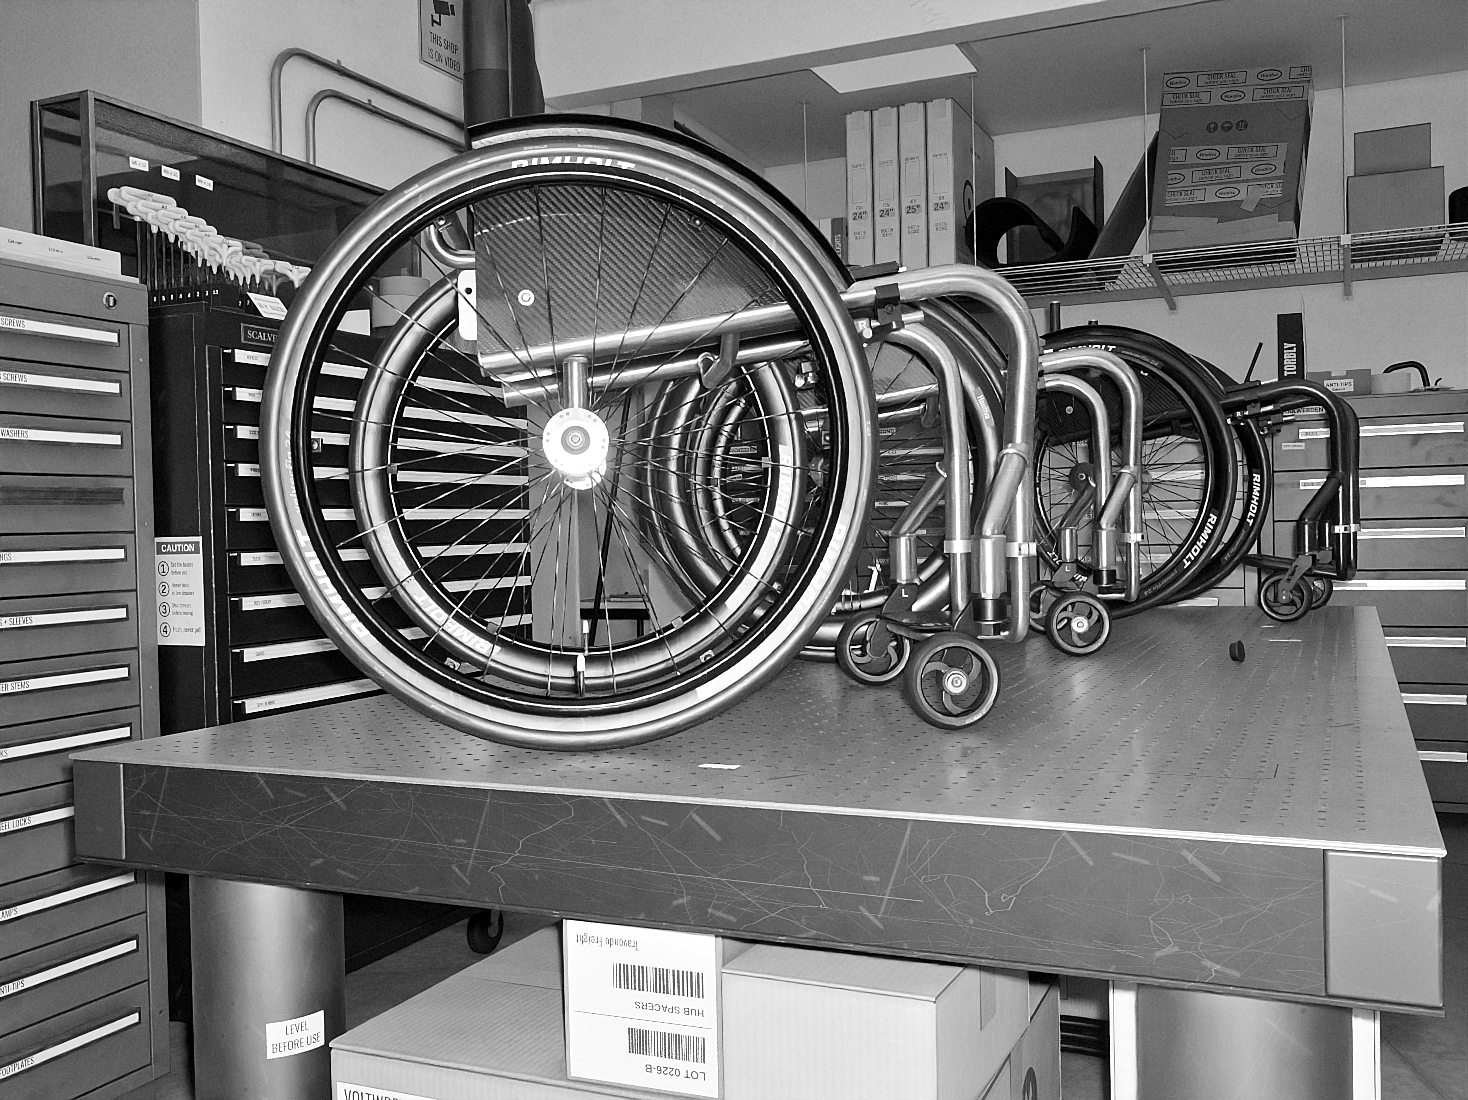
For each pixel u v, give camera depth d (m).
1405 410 4.492
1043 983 1.446
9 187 3.403
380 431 1.734
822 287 1.324
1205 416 2.687
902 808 1.013
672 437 2.079
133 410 2.471
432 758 1.283
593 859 1.115
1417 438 4.482
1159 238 4.854
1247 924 0.908
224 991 1.356
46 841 2.298
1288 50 4.840
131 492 2.467
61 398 2.335
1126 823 0.947
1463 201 4.580
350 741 1.400
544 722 1.292
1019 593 1.455
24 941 2.258
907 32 3.931
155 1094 2.579
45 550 2.270
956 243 5.164
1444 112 5.074
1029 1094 1.341
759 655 1.313
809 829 1.035
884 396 2.126
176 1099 2.554
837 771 1.170
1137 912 0.937
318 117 3.509
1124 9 3.770
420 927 3.021
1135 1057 1.259
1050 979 1.458
